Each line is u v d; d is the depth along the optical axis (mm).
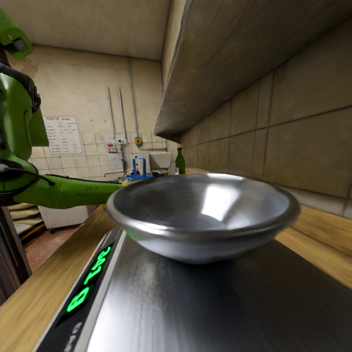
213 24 233
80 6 1286
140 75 2049
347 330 85
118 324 95
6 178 225
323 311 96
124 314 100
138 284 124
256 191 193
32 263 1299
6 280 408
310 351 77
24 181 242
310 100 300
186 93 489
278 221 79
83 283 173
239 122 529
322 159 290
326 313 94
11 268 438
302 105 316
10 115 284
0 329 167
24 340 156
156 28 1547
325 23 242
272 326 89
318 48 279
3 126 265
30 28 1470
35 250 1489
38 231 1747
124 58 1950
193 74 375
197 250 80
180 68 346
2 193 221
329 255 255
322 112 282
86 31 1538
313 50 287
